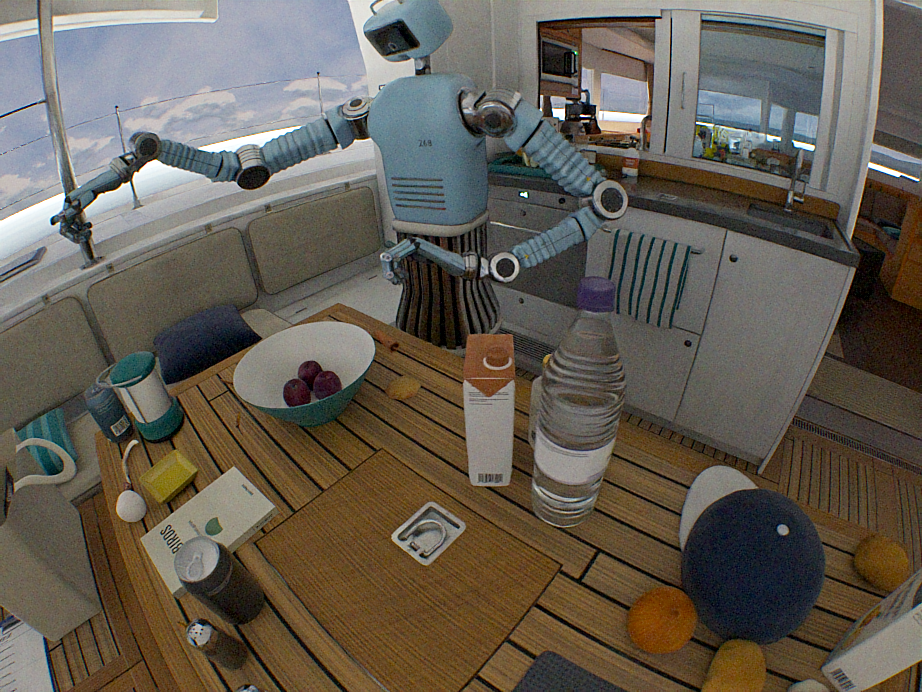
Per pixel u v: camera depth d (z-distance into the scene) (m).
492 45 1.642
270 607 0.368
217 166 0.782
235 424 0.636
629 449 0.577
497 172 1.654
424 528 0.491
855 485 1.165
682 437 1.536
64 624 0.425
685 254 1.152
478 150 0.906
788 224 1.245
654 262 1.238
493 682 0.311
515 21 1.681
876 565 0.298
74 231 0.543
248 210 1.490
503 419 0.462
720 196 1.359
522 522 0.482
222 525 0.444
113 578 0.585
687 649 0.315
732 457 1.411
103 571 0.587
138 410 0.538
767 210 1.281
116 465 0.525
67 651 0.396
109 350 1.126
